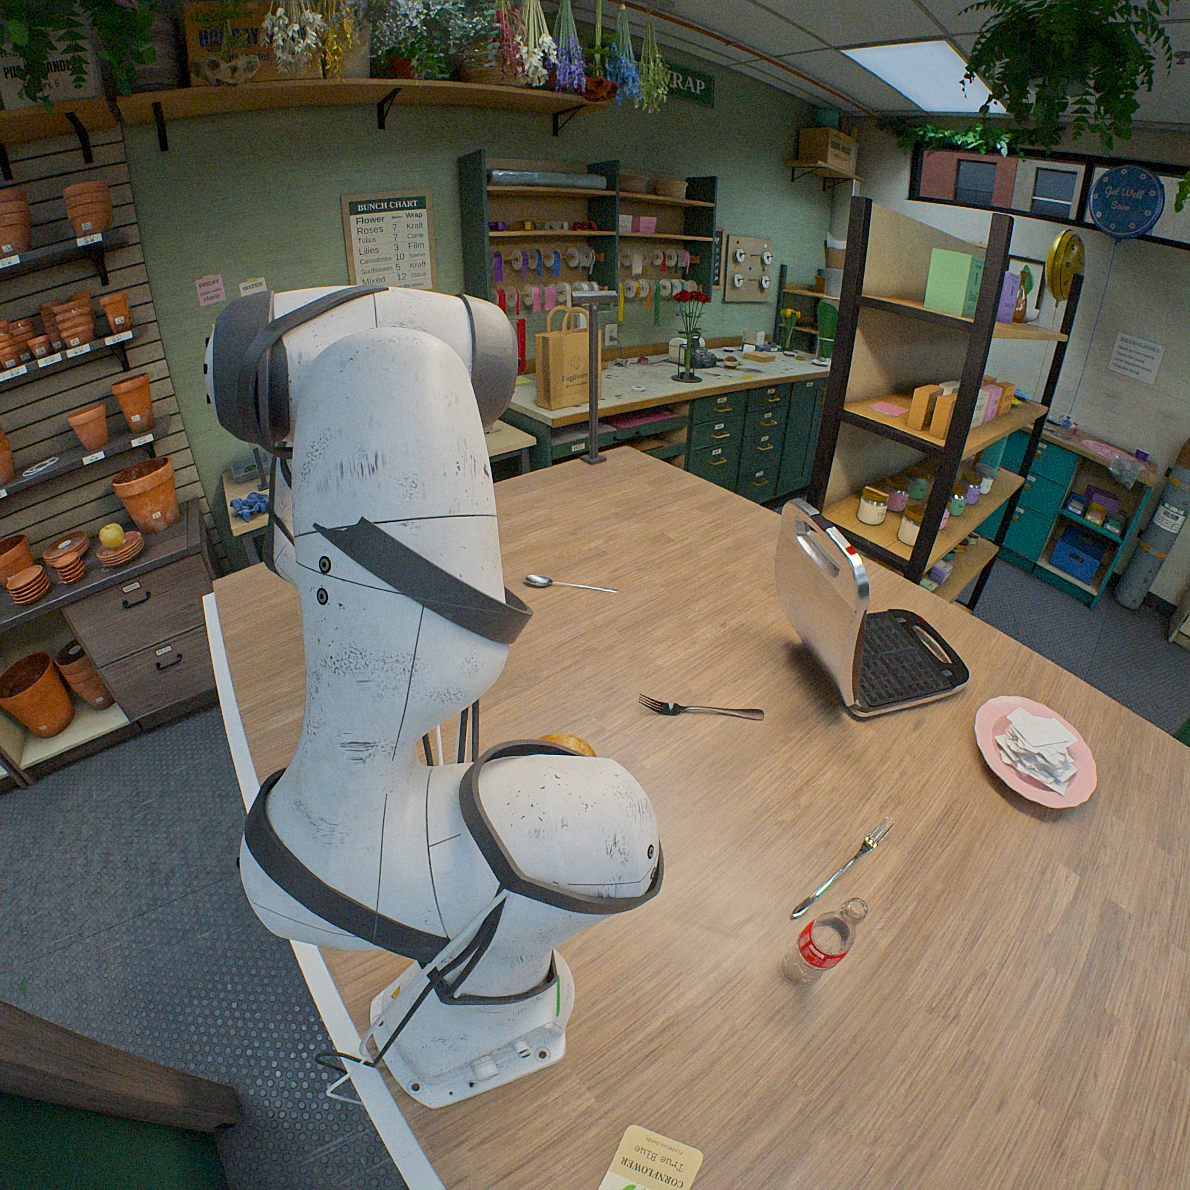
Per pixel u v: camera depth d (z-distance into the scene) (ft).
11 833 4.408
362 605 0.765
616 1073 1.390
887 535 4.587
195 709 6.455
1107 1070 1.090
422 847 0.838
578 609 3.460
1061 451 7.796
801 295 11.956
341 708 0.786
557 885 0.845
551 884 0.813
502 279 7.210
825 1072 1.328
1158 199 5.320
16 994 3.027
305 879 0.780
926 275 4.371
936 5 4.022
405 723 0.796
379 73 4.761
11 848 4.253
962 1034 1.338
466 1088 1.314
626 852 0.890
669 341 10.304
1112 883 1.671
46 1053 1.524
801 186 10.173
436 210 6.564
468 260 7.043
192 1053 3.083
